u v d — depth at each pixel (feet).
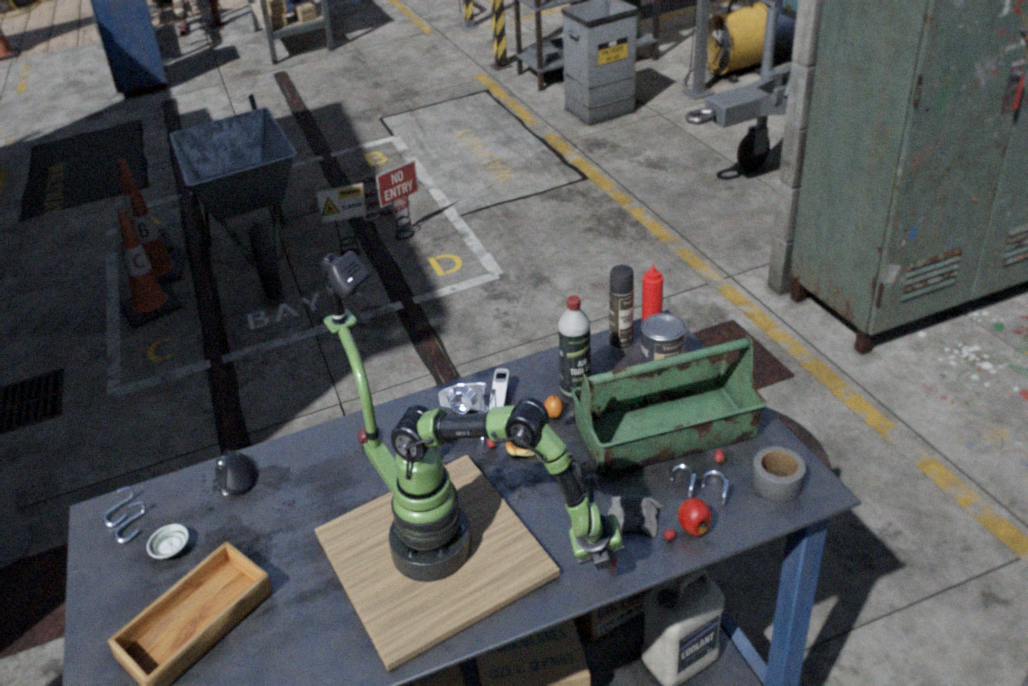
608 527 5.424
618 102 19.028
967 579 8.981
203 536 6.617
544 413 5.070
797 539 6.357
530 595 5.793
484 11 26.730
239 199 14.720
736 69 20.003
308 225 17.144
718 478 6.381
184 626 5.922
